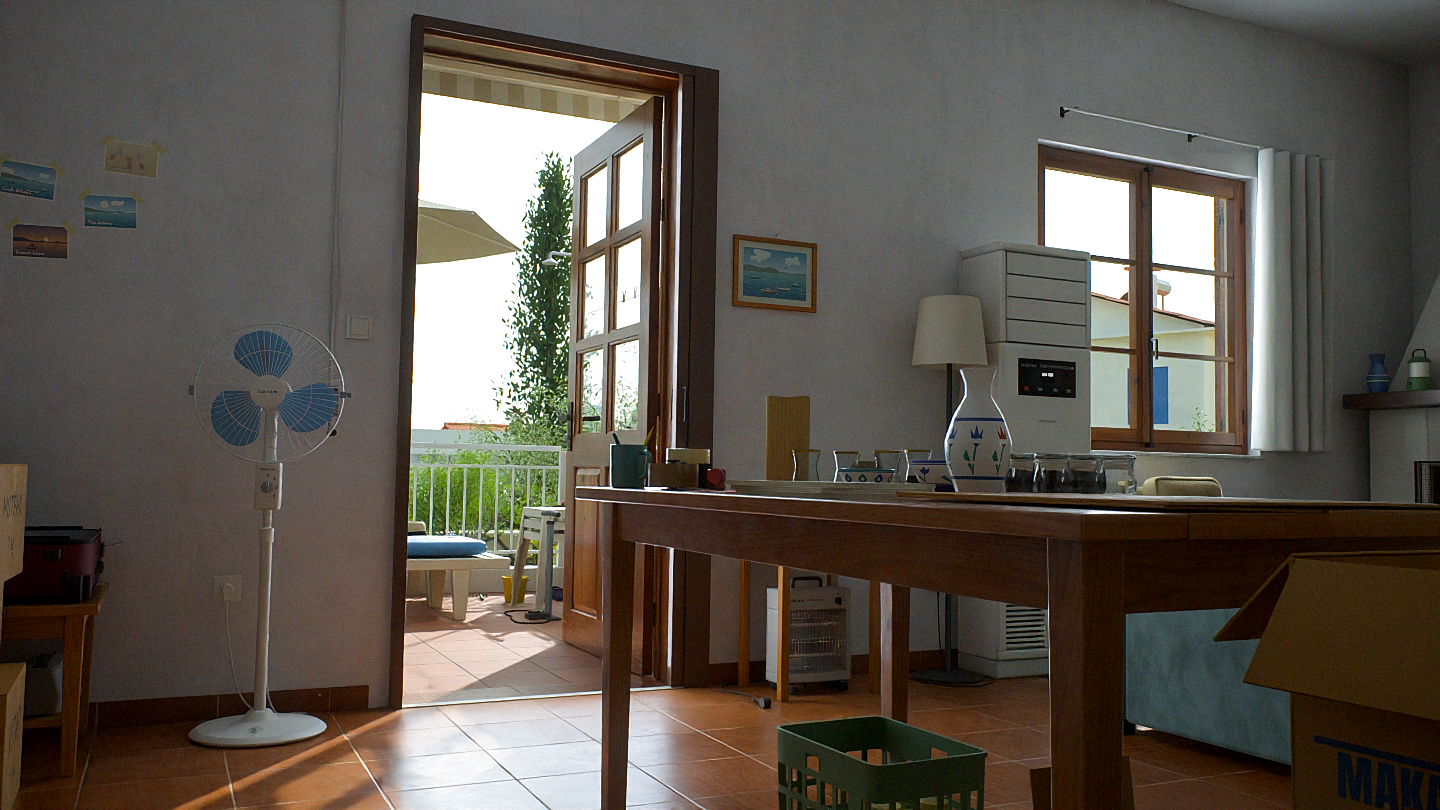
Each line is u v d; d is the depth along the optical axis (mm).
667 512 2273
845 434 4597
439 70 5267
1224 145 5617
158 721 3478
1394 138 6190
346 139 3805
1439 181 6092
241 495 3616
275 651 3639
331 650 3712
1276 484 5669
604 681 2533
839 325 4607
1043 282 4667
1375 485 5820
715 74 4358
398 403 3832
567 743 3311
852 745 2668
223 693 3568
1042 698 4114
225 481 3598
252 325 3354
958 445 1874
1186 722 3295
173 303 3556
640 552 4454
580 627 5052
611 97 5613
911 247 4778
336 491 3741
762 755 3208
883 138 4741
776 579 4431
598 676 4406
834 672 4198
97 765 2982
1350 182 6016
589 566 4984
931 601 4742
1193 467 5428
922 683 4373
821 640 4255
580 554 5098
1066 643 1246
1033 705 3983
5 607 2801
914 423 4745
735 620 4347
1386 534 1365
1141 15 5412
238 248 3645
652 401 4461
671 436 4347
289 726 3322
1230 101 5649
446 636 5396
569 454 5286
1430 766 929
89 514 3432
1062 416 4676
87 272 3458
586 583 5011
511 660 4744
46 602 2909
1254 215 5712
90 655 3330
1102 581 1235
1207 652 3239
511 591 6707
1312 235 5656
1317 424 5600
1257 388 5523
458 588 5985
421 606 6560
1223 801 2823
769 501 1762
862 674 4550
